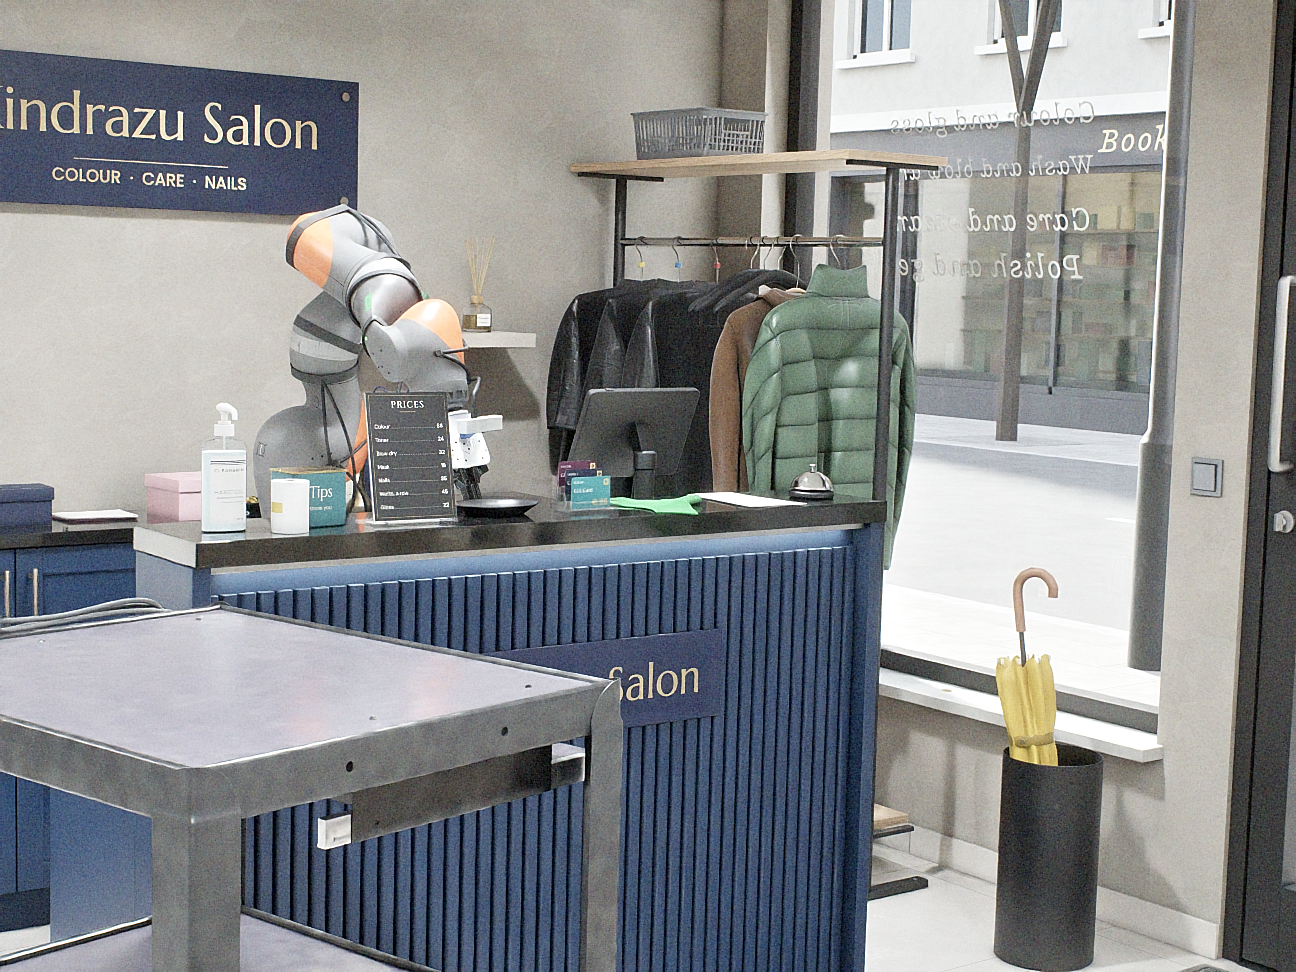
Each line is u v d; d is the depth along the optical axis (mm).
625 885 3538
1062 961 4357
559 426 5298
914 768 5228
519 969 3411
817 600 3754
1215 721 4455
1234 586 4401
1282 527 4301
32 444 4643
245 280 4925
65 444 4690
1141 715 4728
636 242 5446
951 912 4758
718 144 5337
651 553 3512
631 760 3514
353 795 1894
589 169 5370
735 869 3687
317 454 3961
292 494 3045
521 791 2081
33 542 4328
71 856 3380
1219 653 4439
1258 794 4395
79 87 4592
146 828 3116
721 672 3617
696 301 4975
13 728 1844
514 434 5446
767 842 3725
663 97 5638
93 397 4720
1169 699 4555
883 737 5318
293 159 4932
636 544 3490
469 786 2018
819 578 3747
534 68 5371
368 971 2325
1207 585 4458
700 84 5713
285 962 2347
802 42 5600
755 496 3767
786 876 3764
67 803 3385
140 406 4793
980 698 5050
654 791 3563
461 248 5288
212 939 1705
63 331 4661
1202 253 4435
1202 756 4487
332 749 1801
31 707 1925
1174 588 4532
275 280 4974
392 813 1937
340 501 3164
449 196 5251
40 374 4638
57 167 4579
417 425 3237
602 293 5381
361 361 5141
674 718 3554
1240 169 4346
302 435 3950
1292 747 4332
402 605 3203
